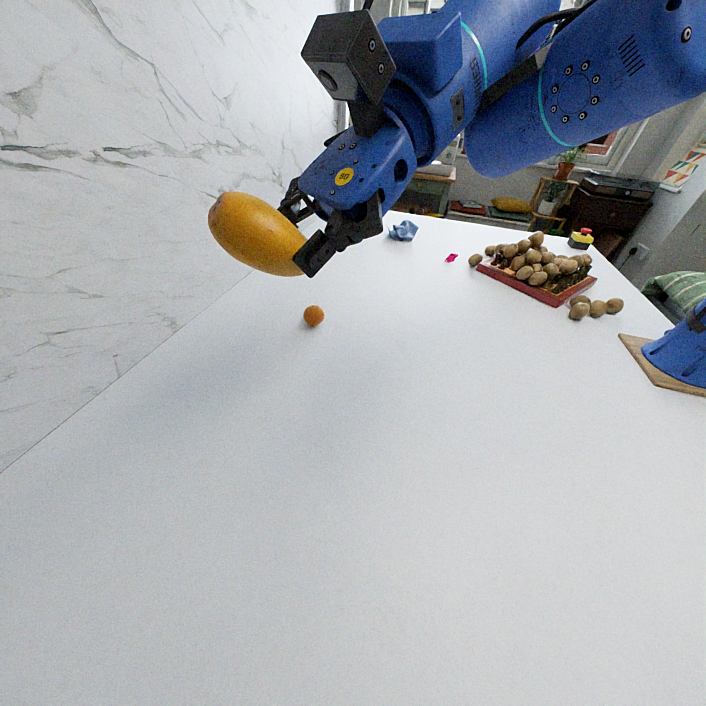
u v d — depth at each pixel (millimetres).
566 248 1278
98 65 403
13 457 411
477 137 343
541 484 445
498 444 493
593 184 2294
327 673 282
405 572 348
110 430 459
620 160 2467
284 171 952
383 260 1035
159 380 544
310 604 320
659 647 314
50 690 262
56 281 413
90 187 427
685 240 2027
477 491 429
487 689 282
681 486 459
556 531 395
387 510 400
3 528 352
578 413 559
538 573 357
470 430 510
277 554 352
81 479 401
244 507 389
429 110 264
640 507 429
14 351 385
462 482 438
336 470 437
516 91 284
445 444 485
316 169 299
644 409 579
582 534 395
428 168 2317
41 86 353
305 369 594
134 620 300
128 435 455
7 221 351
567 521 406
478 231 1368
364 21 199
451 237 1275
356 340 678
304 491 411
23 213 363
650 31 189
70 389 464
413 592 334
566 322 808
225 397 525
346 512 394
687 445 520
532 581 351
